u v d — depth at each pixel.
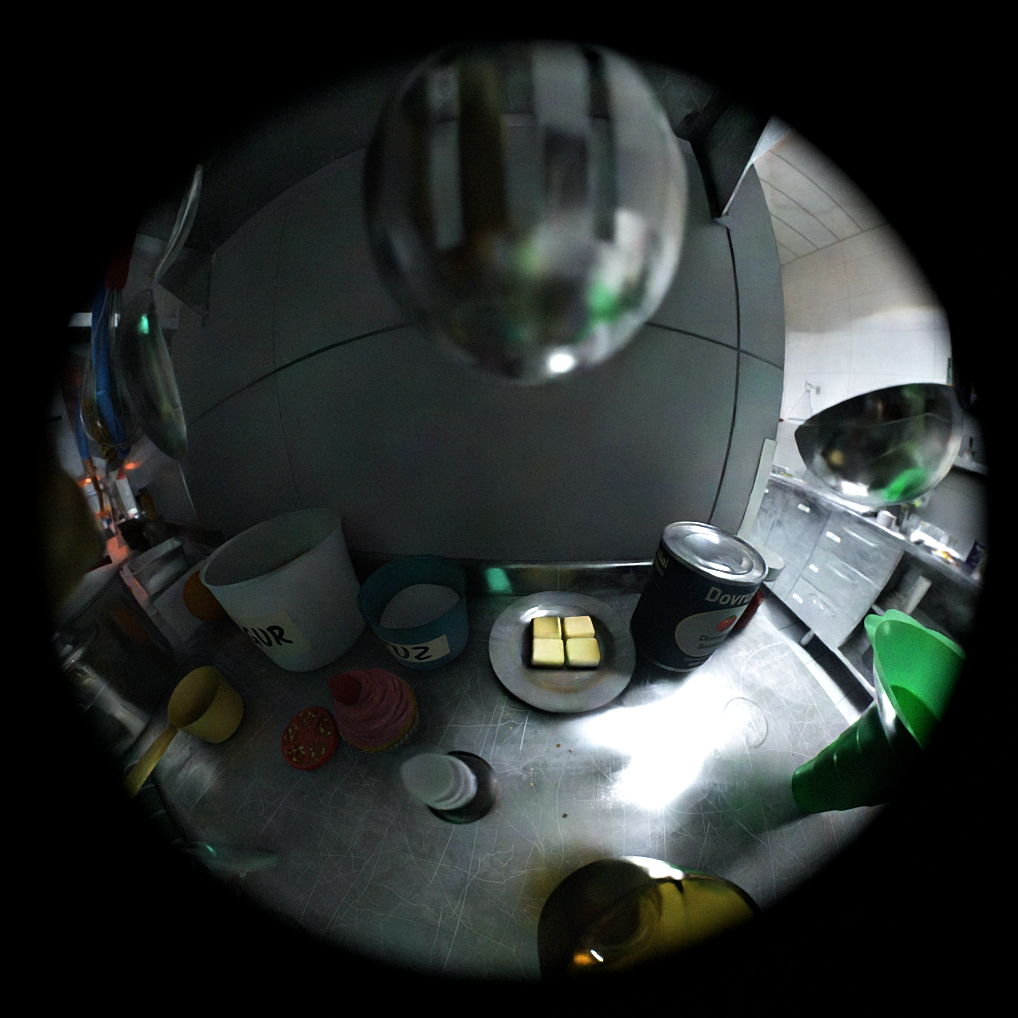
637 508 0.246
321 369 0.196
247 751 0.062
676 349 0.171
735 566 0.129
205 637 0.134
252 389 0.200
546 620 0.215
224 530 0.325
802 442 0.057
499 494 0.250
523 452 0.230
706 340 0.161
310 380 0.201
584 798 0.080
